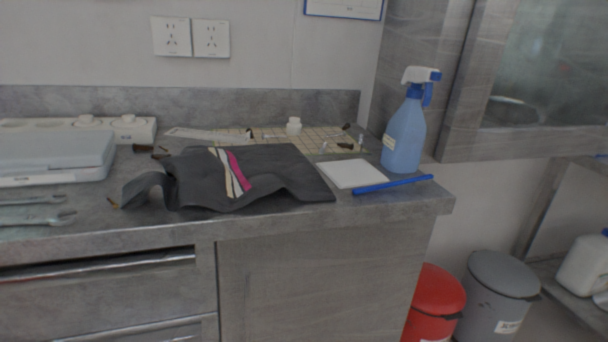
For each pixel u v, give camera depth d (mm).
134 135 738
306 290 660
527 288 1180
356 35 928
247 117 917
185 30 773
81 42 755
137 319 573
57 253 458
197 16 797
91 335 560
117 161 661
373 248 661
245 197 548
